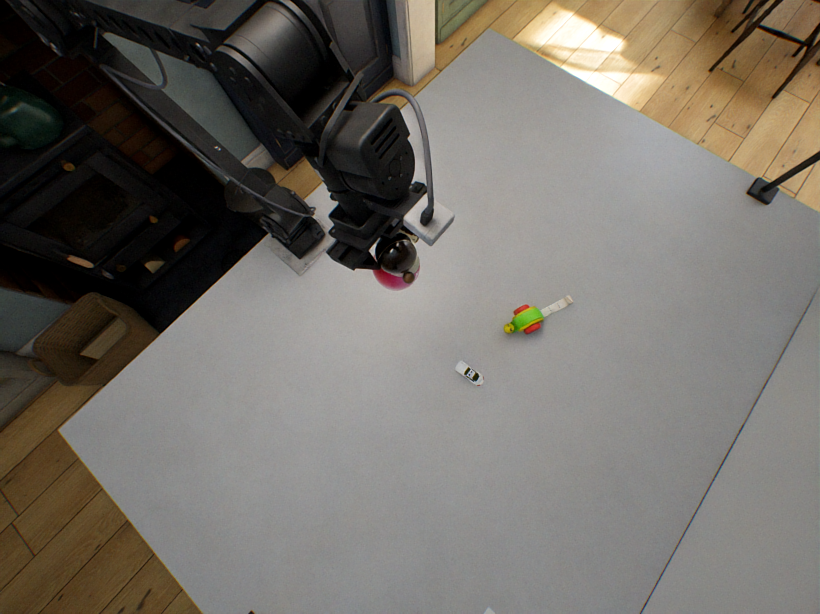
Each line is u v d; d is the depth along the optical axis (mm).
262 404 753
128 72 491
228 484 708
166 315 1634
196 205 1811
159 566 1341
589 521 676
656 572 649
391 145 273
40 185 1099
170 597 1310
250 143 1727
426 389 756
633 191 894
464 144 948
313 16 252
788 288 809
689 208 877
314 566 662
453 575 654
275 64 239
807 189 1781
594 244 852
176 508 696
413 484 701
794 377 696
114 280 1505
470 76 1020
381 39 1814
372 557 665
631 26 2147
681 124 1919
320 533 679
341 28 1589
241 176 624
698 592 570
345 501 694
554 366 766
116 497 704
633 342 778
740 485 636
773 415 677
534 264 839
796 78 2000
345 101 266
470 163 929
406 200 316
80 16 363
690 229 859
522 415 737
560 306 804
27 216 1104
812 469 549
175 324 811
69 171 1121
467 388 755
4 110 953
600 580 647
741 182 896
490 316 802
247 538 678
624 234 858
